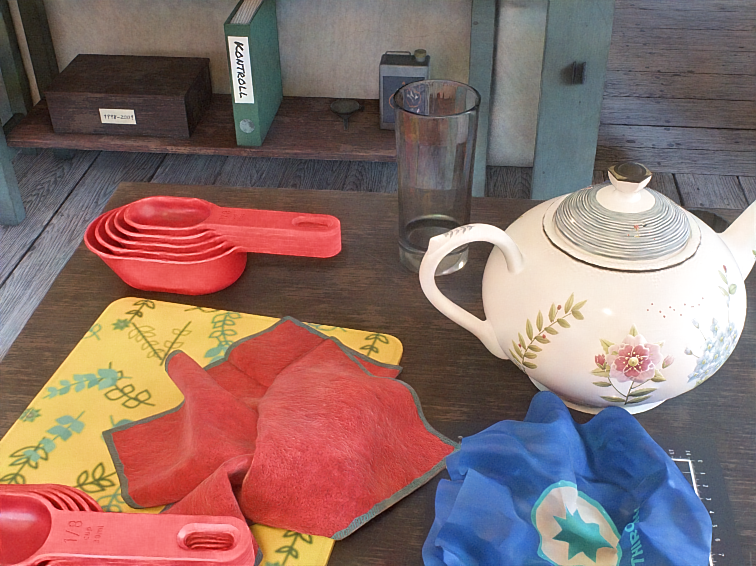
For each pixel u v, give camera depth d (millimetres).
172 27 2603
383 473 551
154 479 549
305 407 562
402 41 2556
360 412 564
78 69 2490
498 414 616
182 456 566
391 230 799
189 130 2412
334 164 2762
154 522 471
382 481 546
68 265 762
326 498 530
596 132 1874
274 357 647
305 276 746
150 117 2394
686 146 2827
